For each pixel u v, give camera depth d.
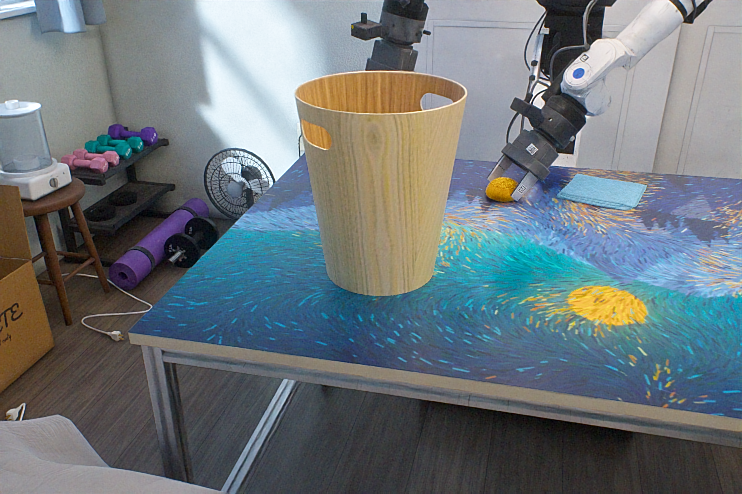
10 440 0.952
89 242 2.356
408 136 0.929
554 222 1.315
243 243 1.241
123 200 2.756
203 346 0.967
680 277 1.124
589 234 1.268
